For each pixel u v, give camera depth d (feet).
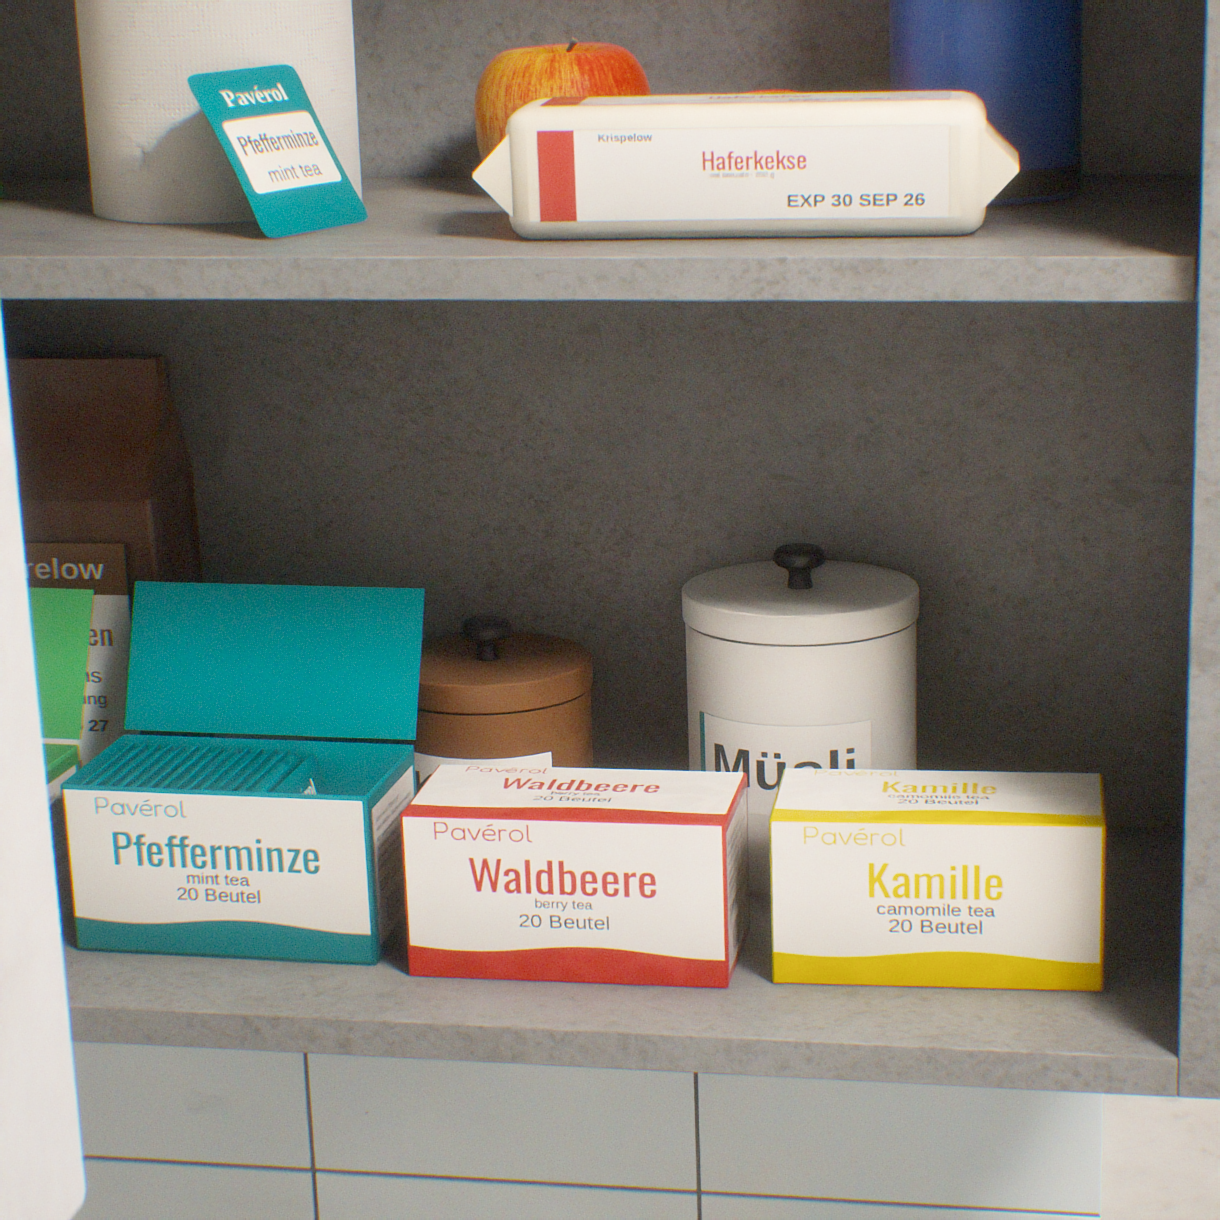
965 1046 3.707
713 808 3.902
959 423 4.365
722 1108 4.875
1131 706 4.448
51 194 4.307
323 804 3.963
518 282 3.548
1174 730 4.448
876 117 3.561
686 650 4.289
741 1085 4.856
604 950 3.923
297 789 4.092
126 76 3.891
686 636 4.268
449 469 4.530
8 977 2.678
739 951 4.011
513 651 4.417
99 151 3.970
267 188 3.763
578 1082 4.908
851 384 4.376
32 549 4.349
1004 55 3.821
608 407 4.455
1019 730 4.492
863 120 3.563
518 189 3.637
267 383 4.541
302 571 4.625
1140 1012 3.799
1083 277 3.425
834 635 4.118
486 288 3.558
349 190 3.882
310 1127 5.032
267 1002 3.907
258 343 4.524
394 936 4.099
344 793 4.213
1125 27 4.151
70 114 4.468
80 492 4.331
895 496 4.416
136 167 3.924
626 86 4.037
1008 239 3.575
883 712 4.194
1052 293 3.437
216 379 4.554
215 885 4.033
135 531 4.333
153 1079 5.053
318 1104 5.010
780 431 4.418
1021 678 4.466
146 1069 5.050
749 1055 3.760
